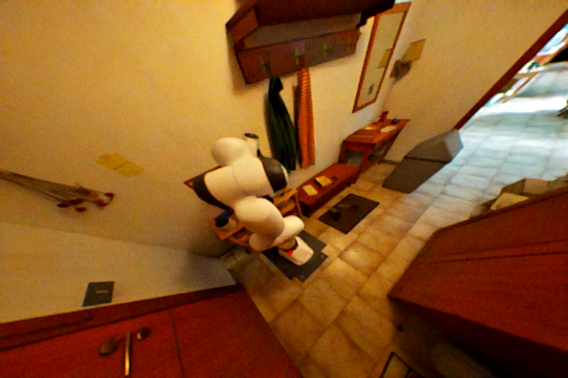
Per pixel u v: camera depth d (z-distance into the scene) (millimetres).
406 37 1132
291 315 1075
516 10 871
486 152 1913
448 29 1058
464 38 1045
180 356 491
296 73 764
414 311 878
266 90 724
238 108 697
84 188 520
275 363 776
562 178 1282
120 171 572
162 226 860
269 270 1367
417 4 981
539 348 343
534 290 412
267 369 704
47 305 385
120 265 633
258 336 864
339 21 728
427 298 693
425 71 1279
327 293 1128
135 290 586
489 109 2778
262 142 919
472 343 636
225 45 528
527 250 511
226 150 262
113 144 513
